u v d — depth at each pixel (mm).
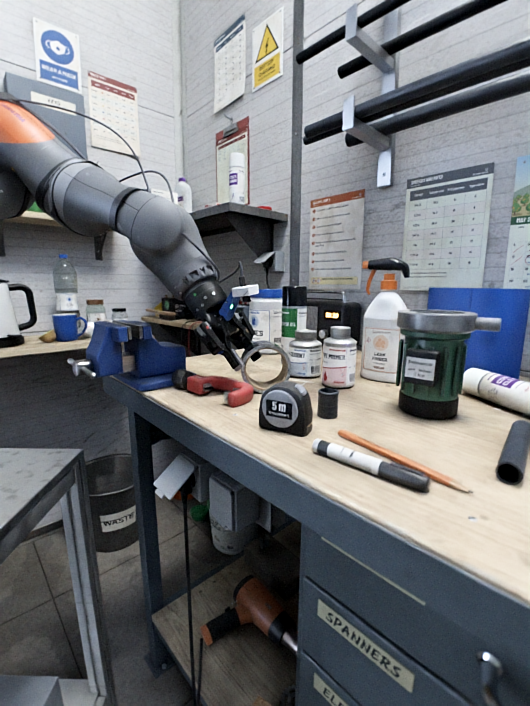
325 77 1058
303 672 448
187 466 584
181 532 1534
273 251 1249
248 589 911
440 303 694
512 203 753
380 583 339
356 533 313
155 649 947
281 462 393
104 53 1393
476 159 792
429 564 264
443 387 497
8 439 1362
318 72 1074
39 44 1237
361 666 371
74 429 1534
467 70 619
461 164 817
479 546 263
